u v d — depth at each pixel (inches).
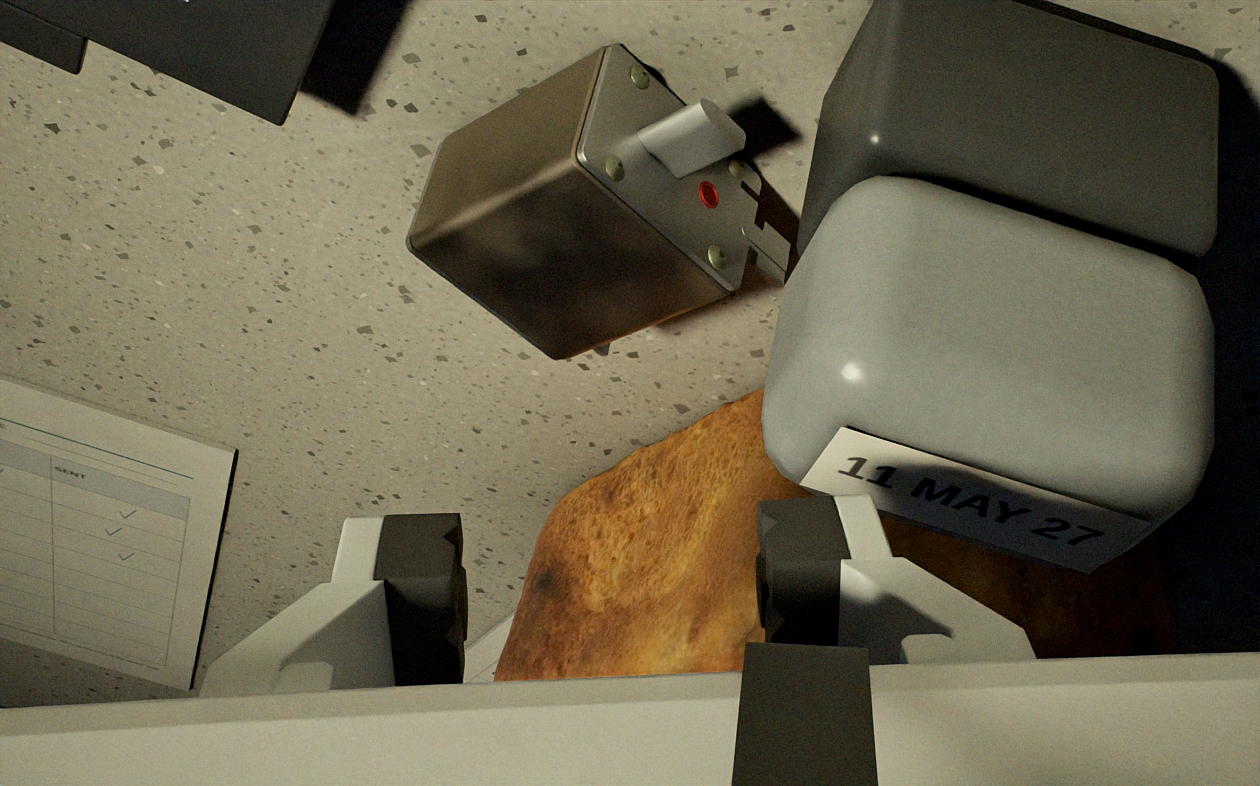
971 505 9.08
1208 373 9.10
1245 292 12.41
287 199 13.94
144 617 22.66
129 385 17.29
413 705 6.09
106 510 19.93
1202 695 6.01
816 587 7.58
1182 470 8.74
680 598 13.91
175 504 19.39
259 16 11.17
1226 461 14.29
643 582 14.65
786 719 5.74
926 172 9.50
